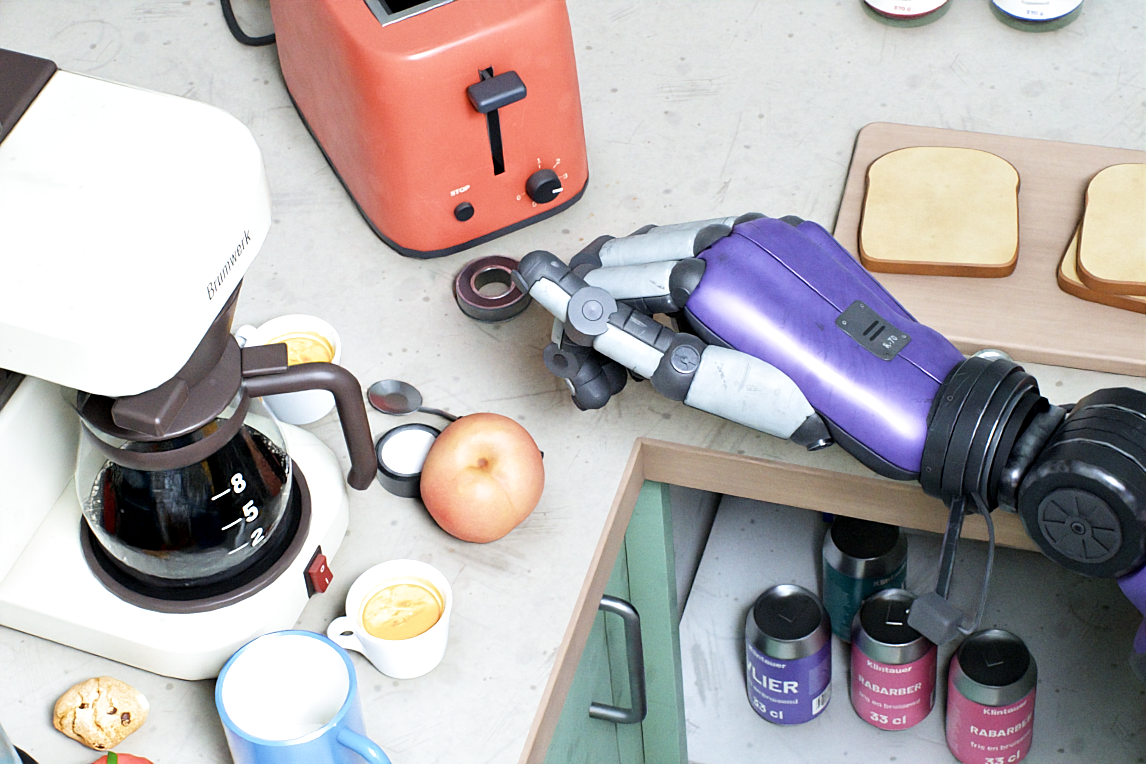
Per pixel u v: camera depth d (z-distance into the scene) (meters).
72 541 1.805
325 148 2.061
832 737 2.256
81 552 1.799
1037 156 2.006
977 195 1.967
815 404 1.644
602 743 2.059
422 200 1.954
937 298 1.924
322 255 2.017
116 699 1.736
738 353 1.648
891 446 1.638
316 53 1.974
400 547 1.836
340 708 1.717
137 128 1.642
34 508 1.796
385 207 1.977
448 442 1.795
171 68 2.161
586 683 1.976
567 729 1.943
